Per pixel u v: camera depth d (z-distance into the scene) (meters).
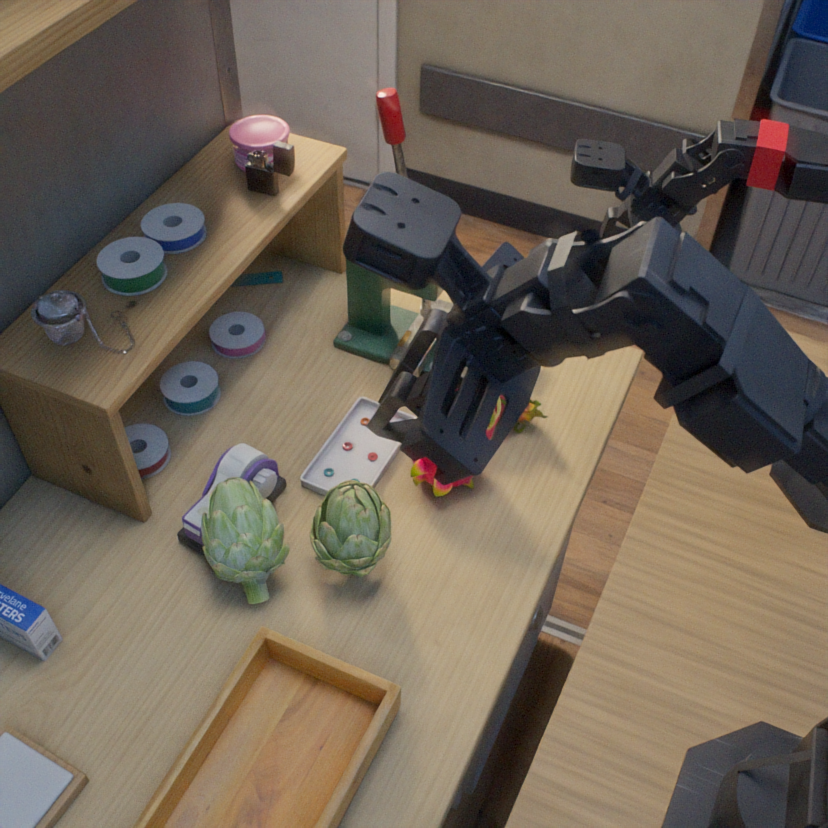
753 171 0.830
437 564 1.028
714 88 2.173
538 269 0.447
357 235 0.447
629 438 2.189
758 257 2.492
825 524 1.078
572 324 0.437
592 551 1.979
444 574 1.020
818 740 0.768
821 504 1.097
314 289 1.322
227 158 1.181
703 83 2.176
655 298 0.416
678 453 1.156
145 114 1.069
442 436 0.469
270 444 1.134
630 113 2.309
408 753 0.887
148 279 1.003
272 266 1.353
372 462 1.115
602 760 0.897
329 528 0.928
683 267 0.423
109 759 0.873
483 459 0.482
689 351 0.434
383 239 0.443
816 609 1.013
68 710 0.903
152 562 1.019
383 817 0.846
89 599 0.986
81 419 0.941
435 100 2.495
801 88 2.446
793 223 2.373
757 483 1.128
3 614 0.898
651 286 0.412
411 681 0.936
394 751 0.888
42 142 0.930
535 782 0.882
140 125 1.068
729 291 0.437
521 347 0.475
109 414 0.904
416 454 0.479
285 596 0.996
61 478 1.062
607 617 1.002
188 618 0.975
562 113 2.368
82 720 0.897
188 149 1.175
